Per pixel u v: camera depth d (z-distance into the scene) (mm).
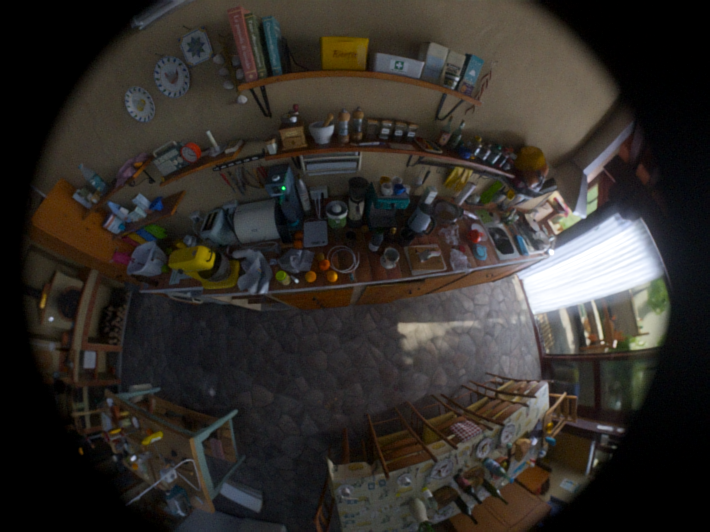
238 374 1365
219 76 282
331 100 498
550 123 358
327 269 956
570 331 1456
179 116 345
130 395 618
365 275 947
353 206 966
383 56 266
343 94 477
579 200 516
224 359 1417
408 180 998
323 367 1477
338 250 1008
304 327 1648
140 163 368
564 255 1103
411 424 1101
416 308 1763
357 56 277
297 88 426
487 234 1137
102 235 479
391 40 259
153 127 314
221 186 807
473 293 1845
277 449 1024
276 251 946
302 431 1154
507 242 1162
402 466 499
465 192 983
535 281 1576
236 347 1495
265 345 1537
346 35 246
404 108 538
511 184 793
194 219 916
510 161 603
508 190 937
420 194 1135
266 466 898
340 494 446
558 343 1403
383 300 1535
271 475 846
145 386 953
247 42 164
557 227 2093
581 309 1406
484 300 1801
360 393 1368
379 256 1003
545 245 1074
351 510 378
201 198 836
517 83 266
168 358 1291
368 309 1755
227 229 988
